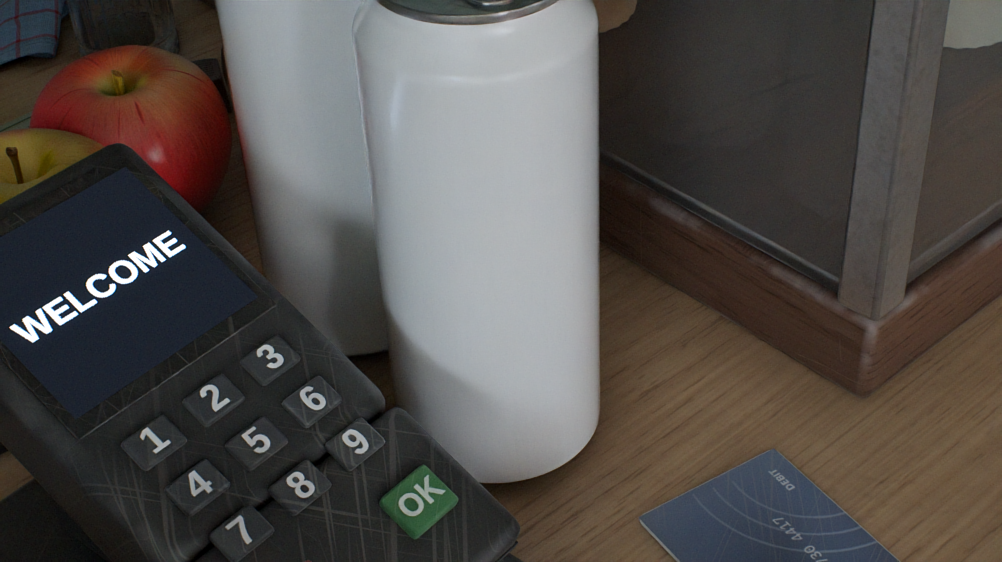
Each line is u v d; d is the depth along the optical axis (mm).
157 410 392
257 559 376
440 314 430
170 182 553
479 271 417
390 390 514
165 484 381
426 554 390
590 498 471
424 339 440
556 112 394
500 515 402
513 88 383
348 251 491
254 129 473
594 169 423
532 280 423
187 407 394
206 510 380
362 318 508
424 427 464
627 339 530
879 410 498
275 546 379
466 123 388
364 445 401
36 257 407
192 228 427
